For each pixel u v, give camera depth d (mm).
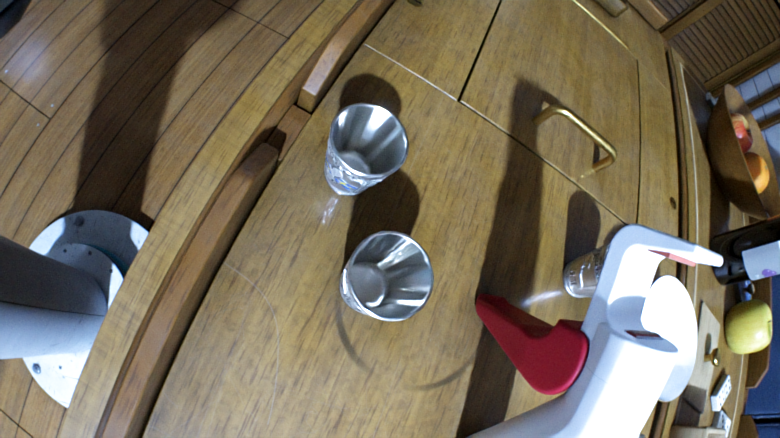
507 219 282
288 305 208
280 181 226
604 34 444
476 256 263
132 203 795
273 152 208
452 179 273
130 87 857
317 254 223
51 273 403
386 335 224
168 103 892
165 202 830
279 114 238
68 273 474
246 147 224
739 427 367
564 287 287
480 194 279
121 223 734
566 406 148
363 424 204
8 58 694
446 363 233
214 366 183
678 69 540
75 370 536
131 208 791
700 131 502
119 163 803
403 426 211
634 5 529
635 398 121
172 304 152
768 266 324
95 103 805
